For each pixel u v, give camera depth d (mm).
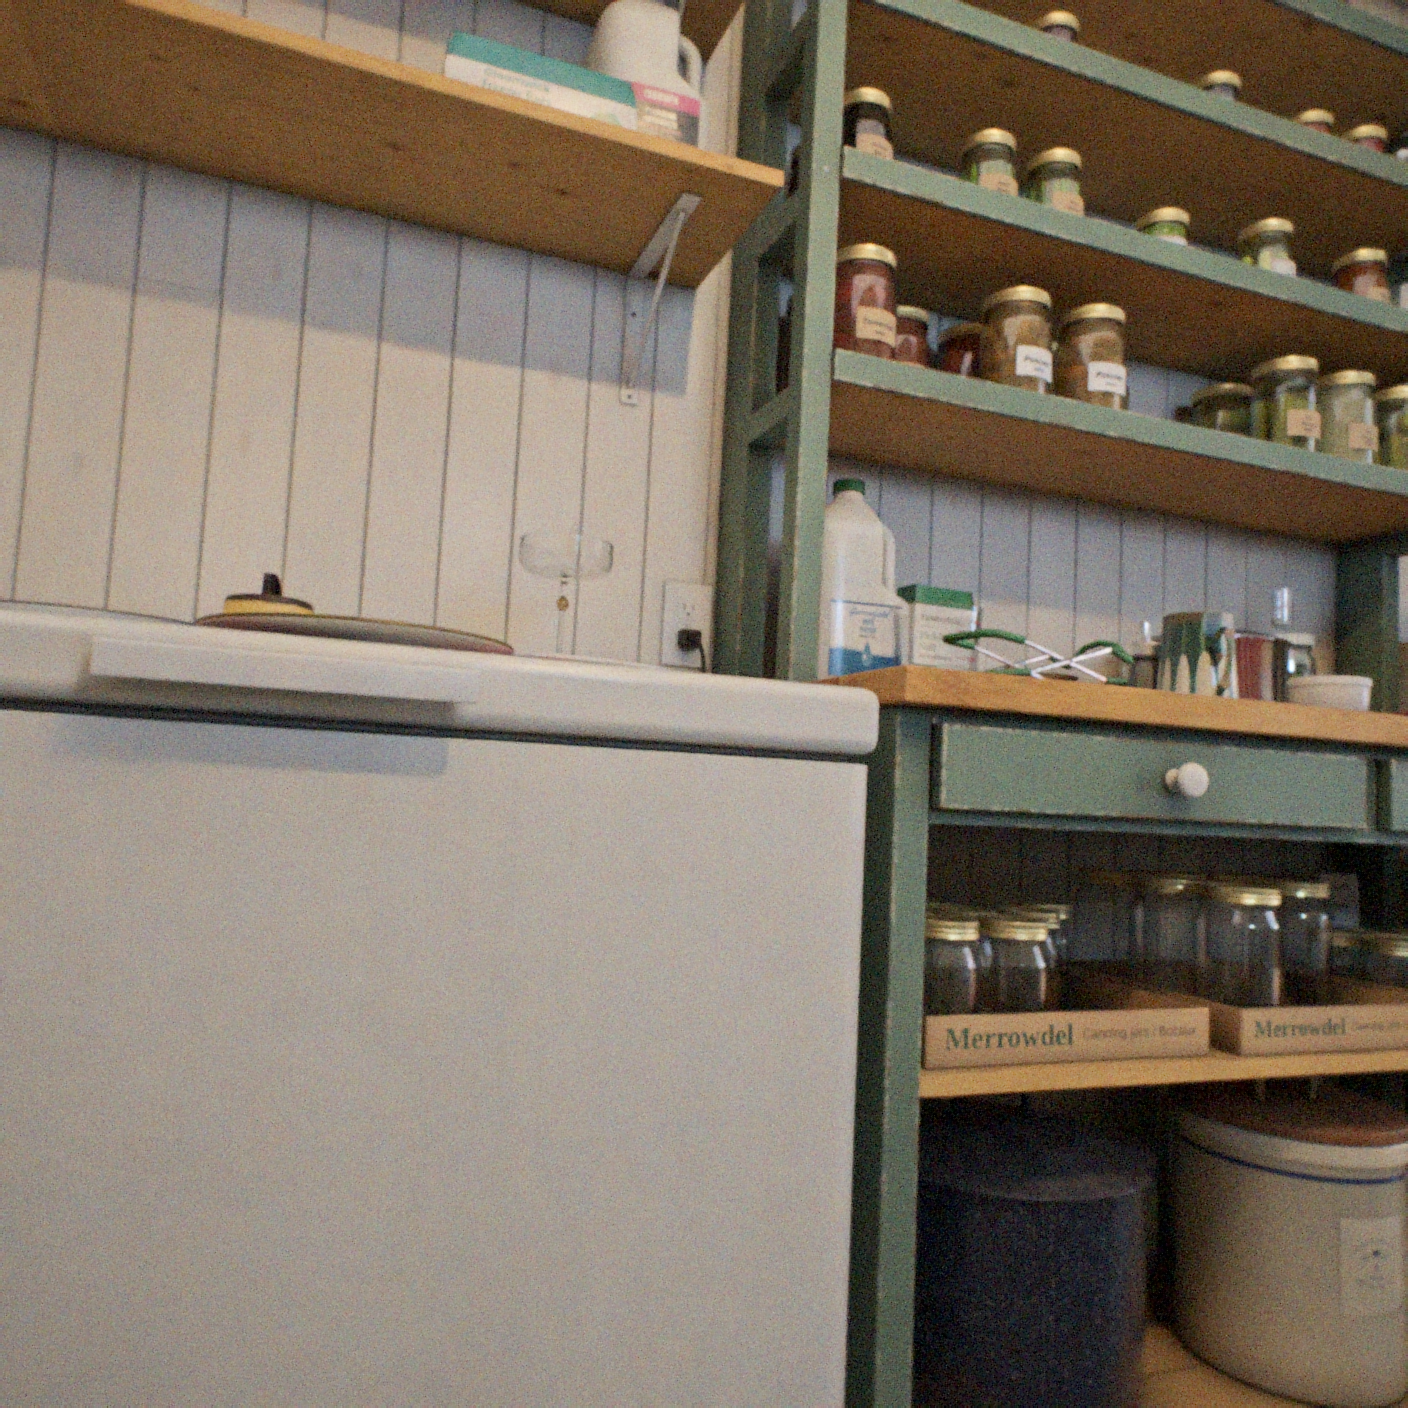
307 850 743
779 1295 851
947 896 1583
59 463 1198
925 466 1577
